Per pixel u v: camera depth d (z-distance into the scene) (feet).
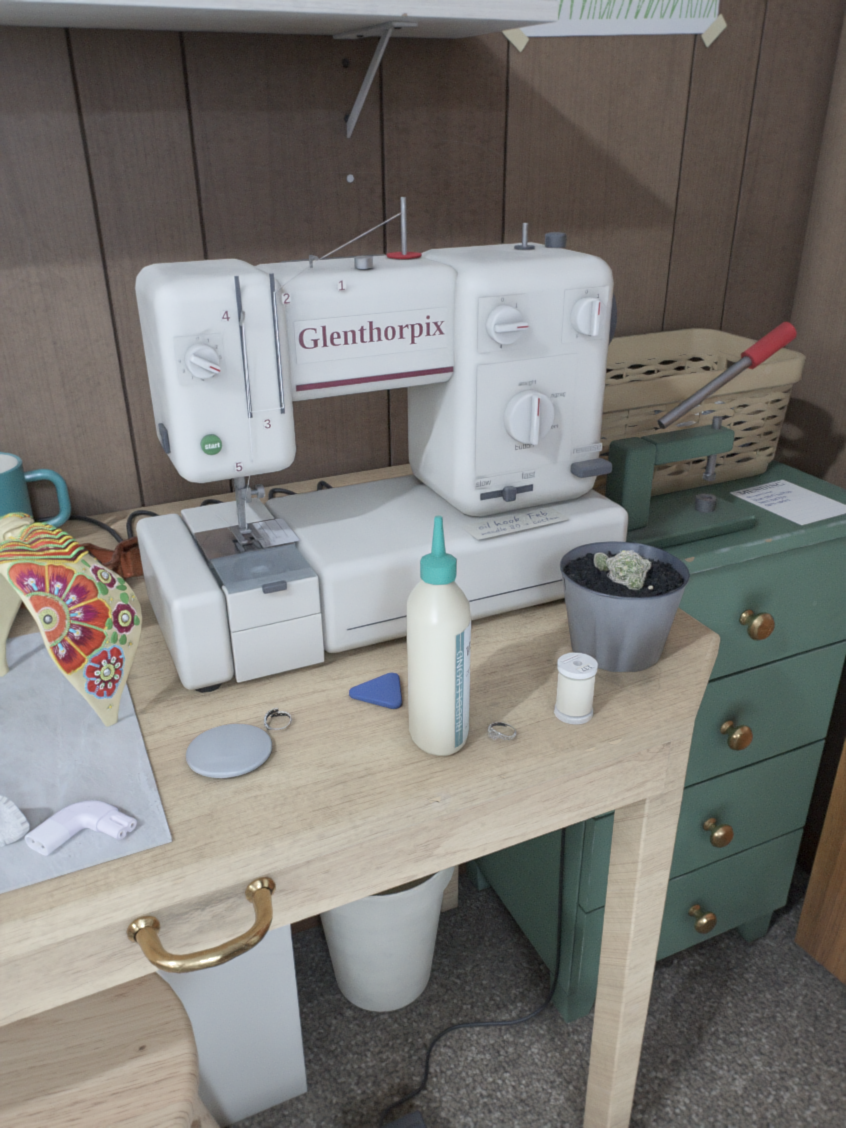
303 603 2.228
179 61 2.810
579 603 2.249
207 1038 3.443
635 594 2.196
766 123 3.797
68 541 2.000
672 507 3.313
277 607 2.201
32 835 1.735
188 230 3.020
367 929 3.824
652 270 3.859
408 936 3.902
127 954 1.881
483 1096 3.802
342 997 4.234
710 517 3.228
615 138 3.535
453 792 1.927
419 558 2.325
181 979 3.261
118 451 3.224
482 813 2.163
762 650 3.478
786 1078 3.865
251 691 2.244
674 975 4.329
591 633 2.267
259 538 2.297
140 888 1.685
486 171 3.370
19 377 2.988
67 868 1.706
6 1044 2.442
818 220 4.049
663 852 2.777
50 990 1.835
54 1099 2.305
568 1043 4.016
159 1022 2.488
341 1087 3.842
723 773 3.728
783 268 4.155
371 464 3.674
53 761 1.991
